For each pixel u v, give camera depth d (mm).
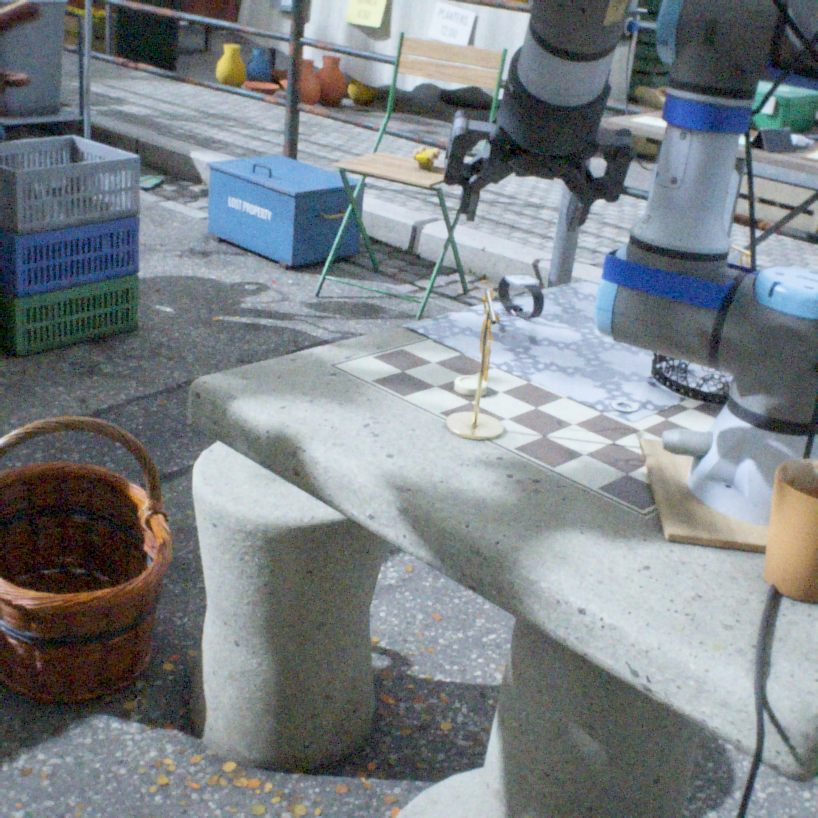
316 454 1070
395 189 4833
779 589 904
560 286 1612
